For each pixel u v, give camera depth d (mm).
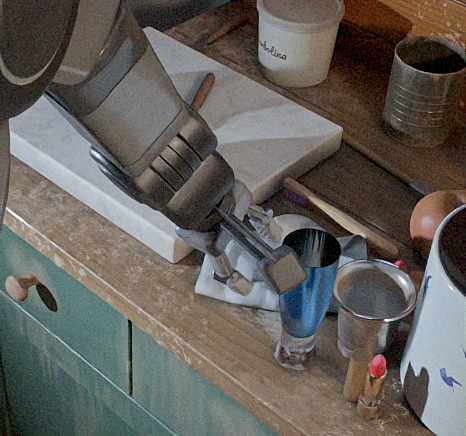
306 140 1152
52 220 1067
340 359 938
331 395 903
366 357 868
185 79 1238
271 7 1260
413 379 873
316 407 892
